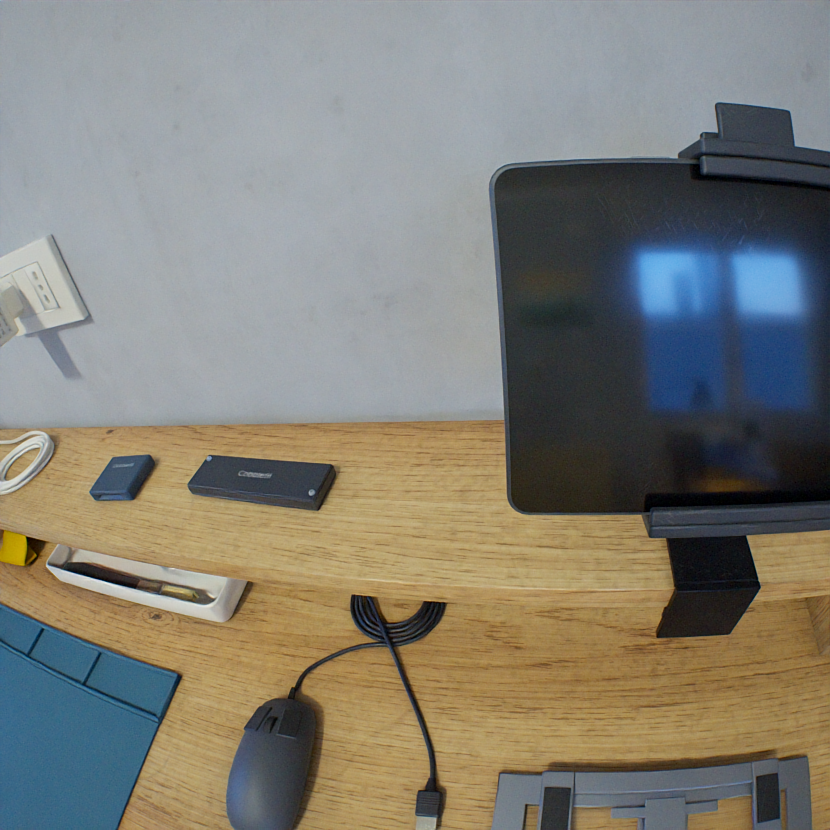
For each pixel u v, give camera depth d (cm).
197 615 38.1
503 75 20.1
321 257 28.8
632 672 29.1
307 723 29.3
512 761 26.3
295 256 29.0
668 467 17.1
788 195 12.6
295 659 34.8
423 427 33.4
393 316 30.6
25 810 23.8
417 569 24.5
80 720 31.2
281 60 21.1
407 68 20.7
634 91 19.1
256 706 32.0
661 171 13.7
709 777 21.2
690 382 15.9
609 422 17.2
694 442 16.5
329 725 30.3
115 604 41.3
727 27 15.4
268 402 37.7
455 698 30.5
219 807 25.8
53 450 41.1
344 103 22.4
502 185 15.2
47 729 30.3
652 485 17.5
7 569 47.0
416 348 31.9
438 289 28.8
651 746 24.8
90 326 36.1
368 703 31.2
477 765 26.6
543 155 22.4
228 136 24.4
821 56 14.3
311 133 23.7
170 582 42.3
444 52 19.8
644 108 19.5
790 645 26.8
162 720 31.5
